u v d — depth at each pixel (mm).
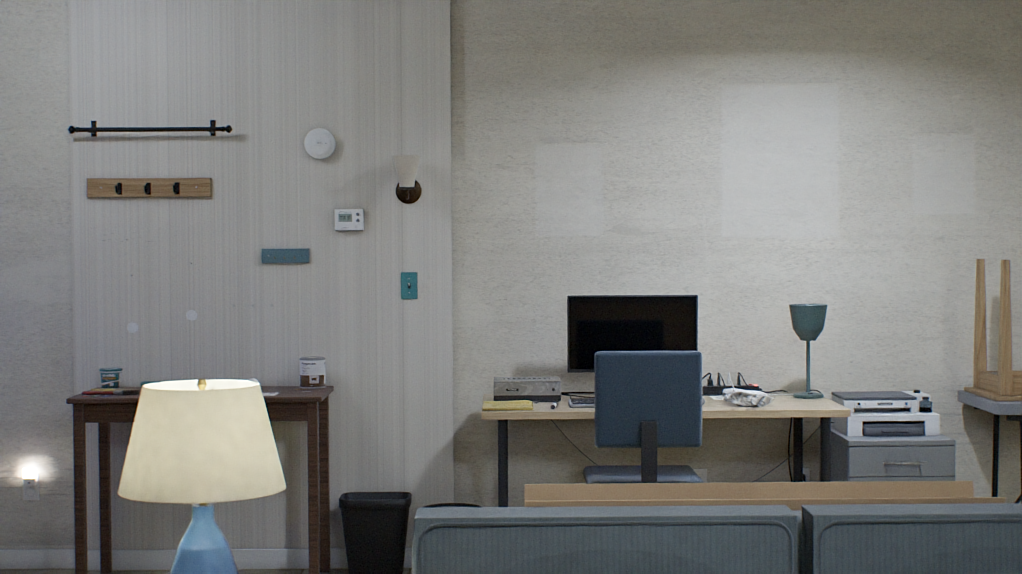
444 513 3086
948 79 6541
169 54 6460
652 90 6528
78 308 6489
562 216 6541
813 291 6563
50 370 6536
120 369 6392
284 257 6443
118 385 6393
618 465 6147
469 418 6563
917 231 6560
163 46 6459
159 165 6474
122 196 6458
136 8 6452
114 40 6456
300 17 6462
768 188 6547
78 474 6051
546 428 6568
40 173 6509
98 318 6491
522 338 6555
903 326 6572
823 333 6569
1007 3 6534
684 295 6339
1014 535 3046
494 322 6551
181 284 6491
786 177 6546
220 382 3187
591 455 6574
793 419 6446
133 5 6452
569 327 6341
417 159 6338
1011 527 3047
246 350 6503
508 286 6547
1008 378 6102
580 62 6521
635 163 6537
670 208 6545
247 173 6480
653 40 6522
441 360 6514
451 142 6525
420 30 6469
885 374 6578
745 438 6580
